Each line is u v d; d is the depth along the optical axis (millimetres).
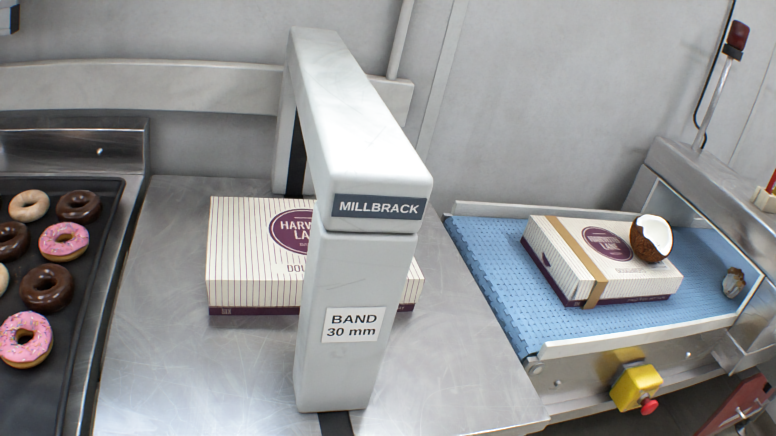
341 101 518
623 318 881
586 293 856
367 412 580
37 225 693
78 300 595
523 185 1281
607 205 1416
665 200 1251
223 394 549
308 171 942
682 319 920
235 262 655
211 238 685
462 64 1034
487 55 1035
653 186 1215
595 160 1296
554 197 1336
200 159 1002
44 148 805
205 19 834
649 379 831
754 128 1415
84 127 820
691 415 1384
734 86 1273
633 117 1242
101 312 596
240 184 957
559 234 960
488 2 960
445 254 909
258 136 1011
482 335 744
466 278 860
